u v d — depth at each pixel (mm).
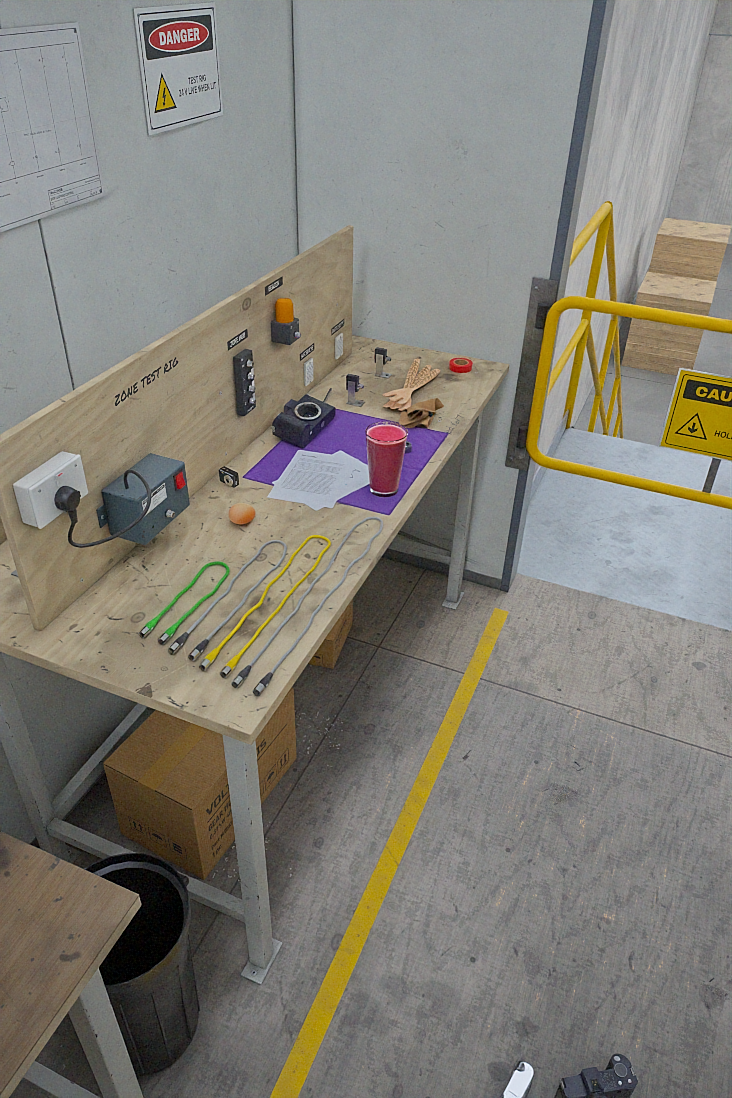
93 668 1330
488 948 1841
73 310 1651
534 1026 1710
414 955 1824
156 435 1568
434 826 2093
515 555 2792
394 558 2986
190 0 1741
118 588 1495
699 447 2272
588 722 2387
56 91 1465
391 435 1700
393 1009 1731
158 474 1496
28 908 1000
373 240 2357
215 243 2058
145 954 1730
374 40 2068
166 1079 1615
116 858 1548
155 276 1868
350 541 1629
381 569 2950
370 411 2085
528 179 2101
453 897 1938
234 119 1999
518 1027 1708
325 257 2056
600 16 1850
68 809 1927
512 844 2056
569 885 1969
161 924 1660
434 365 2323
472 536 2792
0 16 1325
